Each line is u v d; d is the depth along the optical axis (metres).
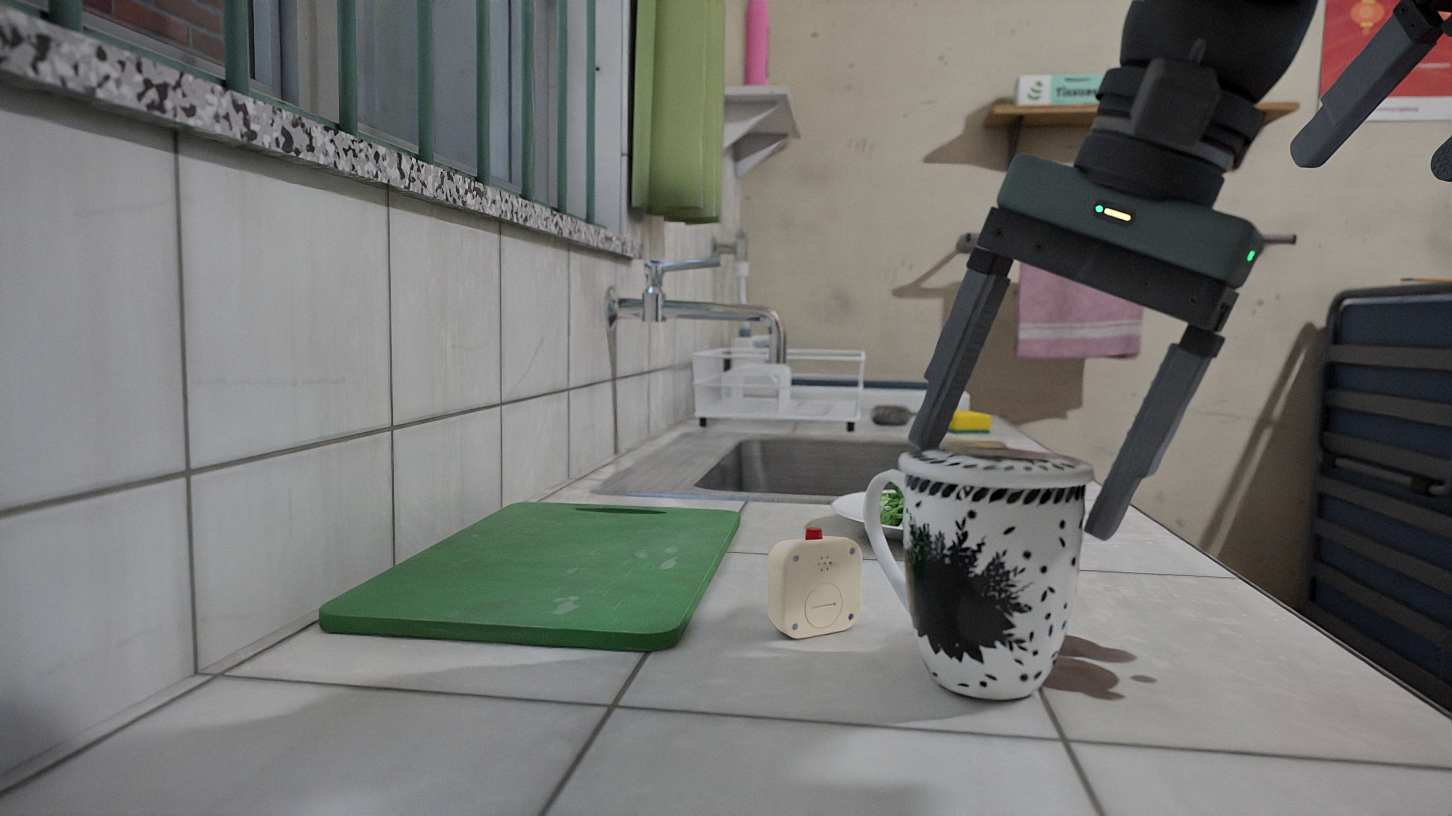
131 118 0.410
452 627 0.515
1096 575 0.675
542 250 0.942
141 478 0.422
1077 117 2.242
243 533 0.494
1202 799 0.354
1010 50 2.354
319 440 0.562
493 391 0.827
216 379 0.470
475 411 0.790
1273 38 0.388
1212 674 0.484
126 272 0.410
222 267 0.472
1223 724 0.422
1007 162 2.379
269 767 0.367
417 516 0.691
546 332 0.962
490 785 0.356
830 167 2.443
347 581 0.598
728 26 2.187
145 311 0.422
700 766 0.374
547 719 0.416
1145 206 0.408
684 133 1.264
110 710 0.408
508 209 0.804
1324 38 2.246
